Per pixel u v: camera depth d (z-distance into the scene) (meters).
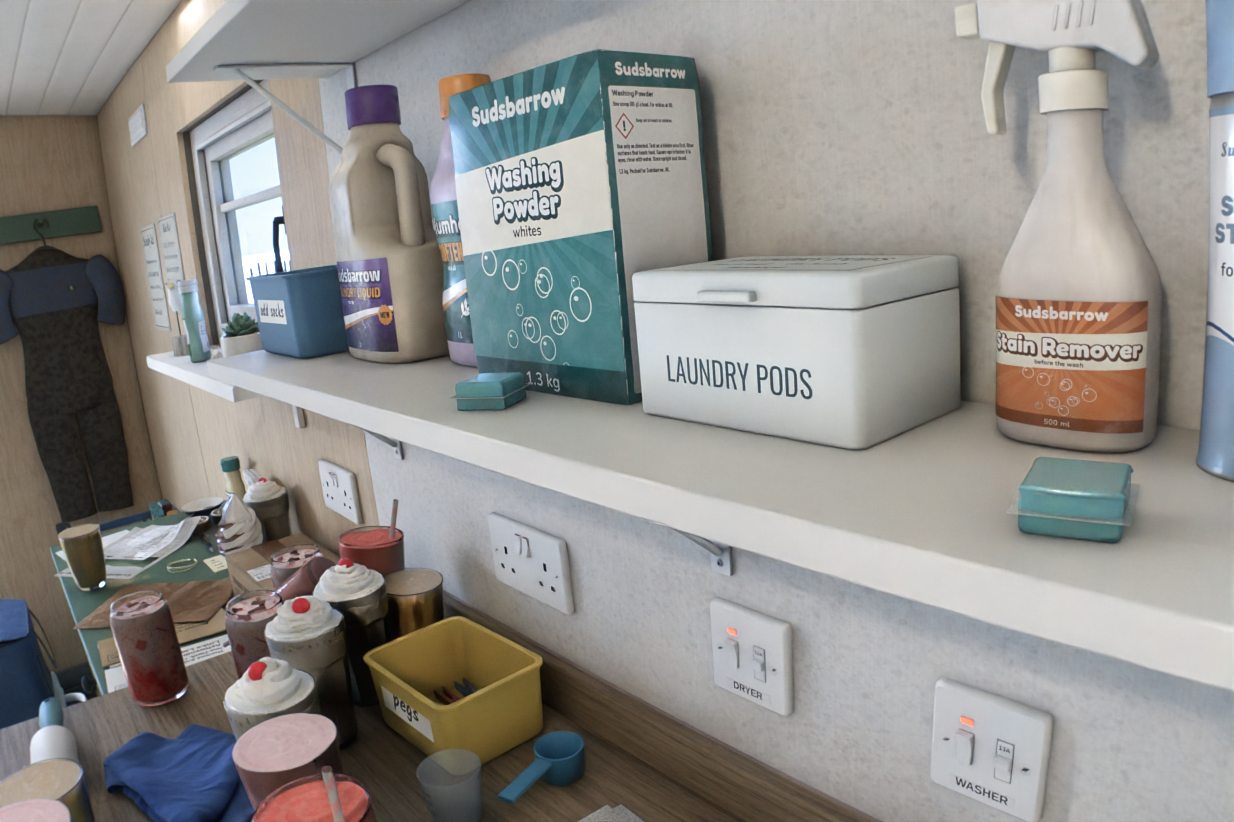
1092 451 0.393
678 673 0.802
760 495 0.385
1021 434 0.418
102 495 2.779
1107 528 0.290
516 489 0.956
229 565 1.437
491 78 0.829
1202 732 0.436
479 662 0.998
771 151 0.592
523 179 0.615
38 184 2.584
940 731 0.570
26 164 2.550
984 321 0.498
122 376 2.848
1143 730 0.464
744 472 0.420
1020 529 0.310
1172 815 0.456
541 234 0.613
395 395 0.702
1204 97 0.376
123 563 1.690
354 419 0.699
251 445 1.798
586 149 0.559
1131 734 0.470
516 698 0.880
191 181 1.868
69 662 2.806
